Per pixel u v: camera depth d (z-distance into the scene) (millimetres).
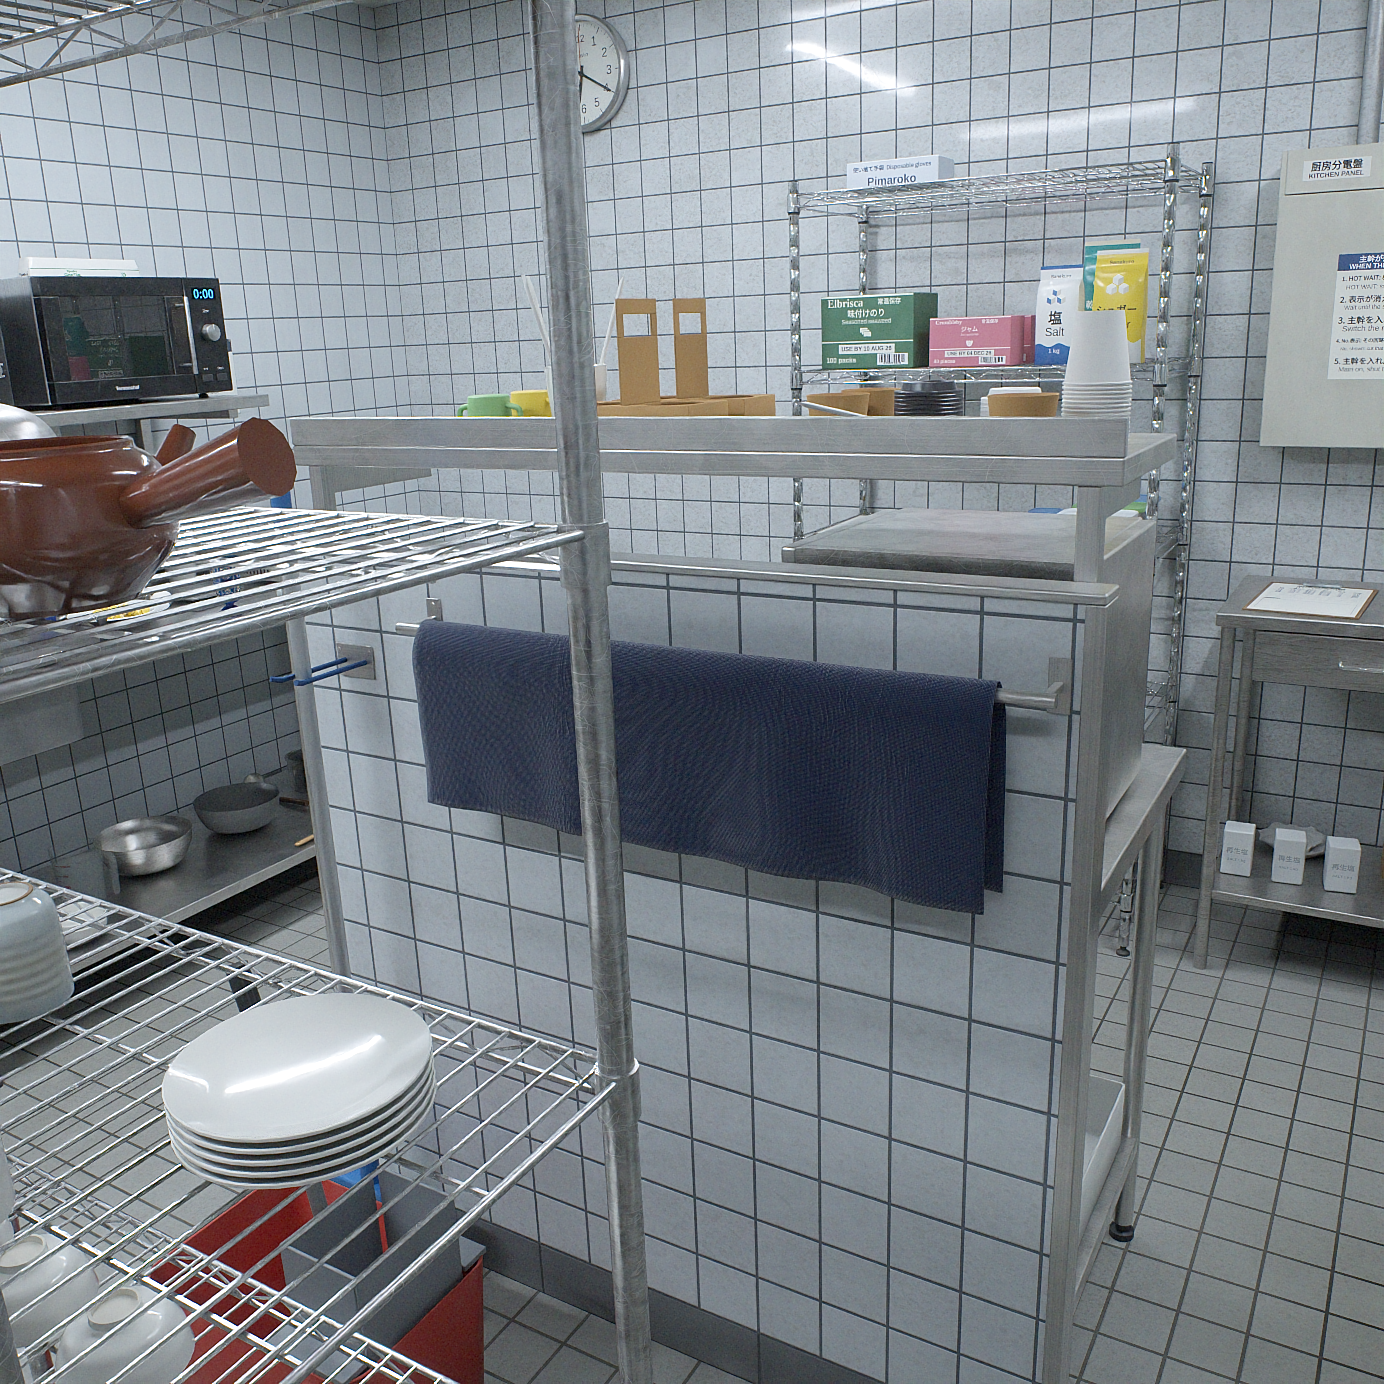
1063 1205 1455
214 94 3456
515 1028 1861
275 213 3683
